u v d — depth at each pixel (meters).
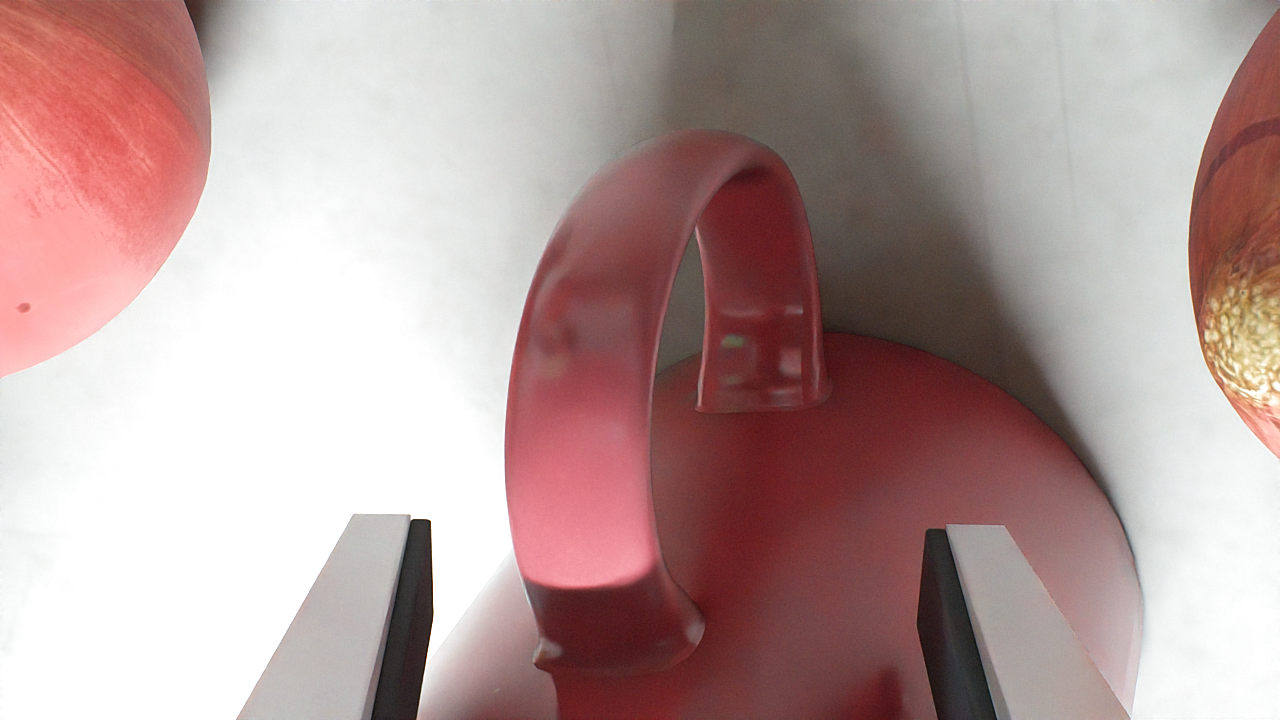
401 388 0.284
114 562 0.314
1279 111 0.174
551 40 0.254
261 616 0.310
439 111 0.263
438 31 0.258
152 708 0.325
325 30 0.263
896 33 0.240
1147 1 0.229
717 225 0.237
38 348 0.238
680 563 0.205
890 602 0.204
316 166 0.273
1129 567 0.254
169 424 0.299
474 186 0.266
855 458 0.227
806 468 0.223
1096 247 0.243
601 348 0.182
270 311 0.285
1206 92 0.232
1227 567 0.256
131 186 0.228
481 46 0.257
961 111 0.241
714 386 0.240
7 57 0.213
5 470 0.313
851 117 0.246
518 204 0.265
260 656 0.313
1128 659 0.244
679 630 0.189
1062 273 0.246
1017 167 0.242
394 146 0.267
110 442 0.304
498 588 0.220
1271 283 0.165
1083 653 0.170
